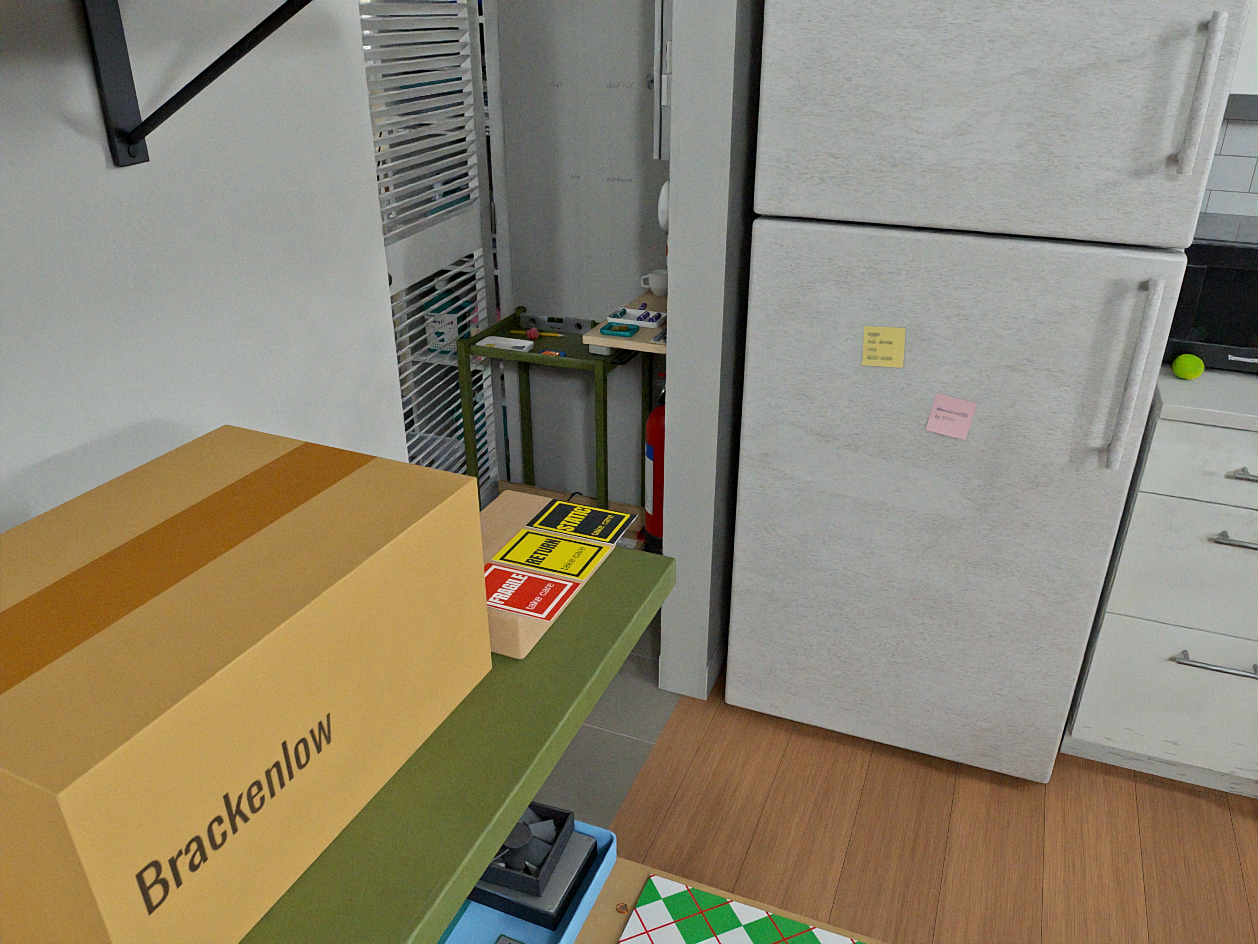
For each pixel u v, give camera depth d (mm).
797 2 1589
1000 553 1862
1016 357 1695
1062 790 2085
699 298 1930
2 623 364
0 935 360
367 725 429
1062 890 1846
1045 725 1982
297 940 375
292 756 384
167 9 598
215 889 355
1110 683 1998
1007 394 1729
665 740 2241
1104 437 1694
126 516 442
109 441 615
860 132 1638
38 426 566
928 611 1977
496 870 907
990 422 1762
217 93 647
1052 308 1637
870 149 1644
